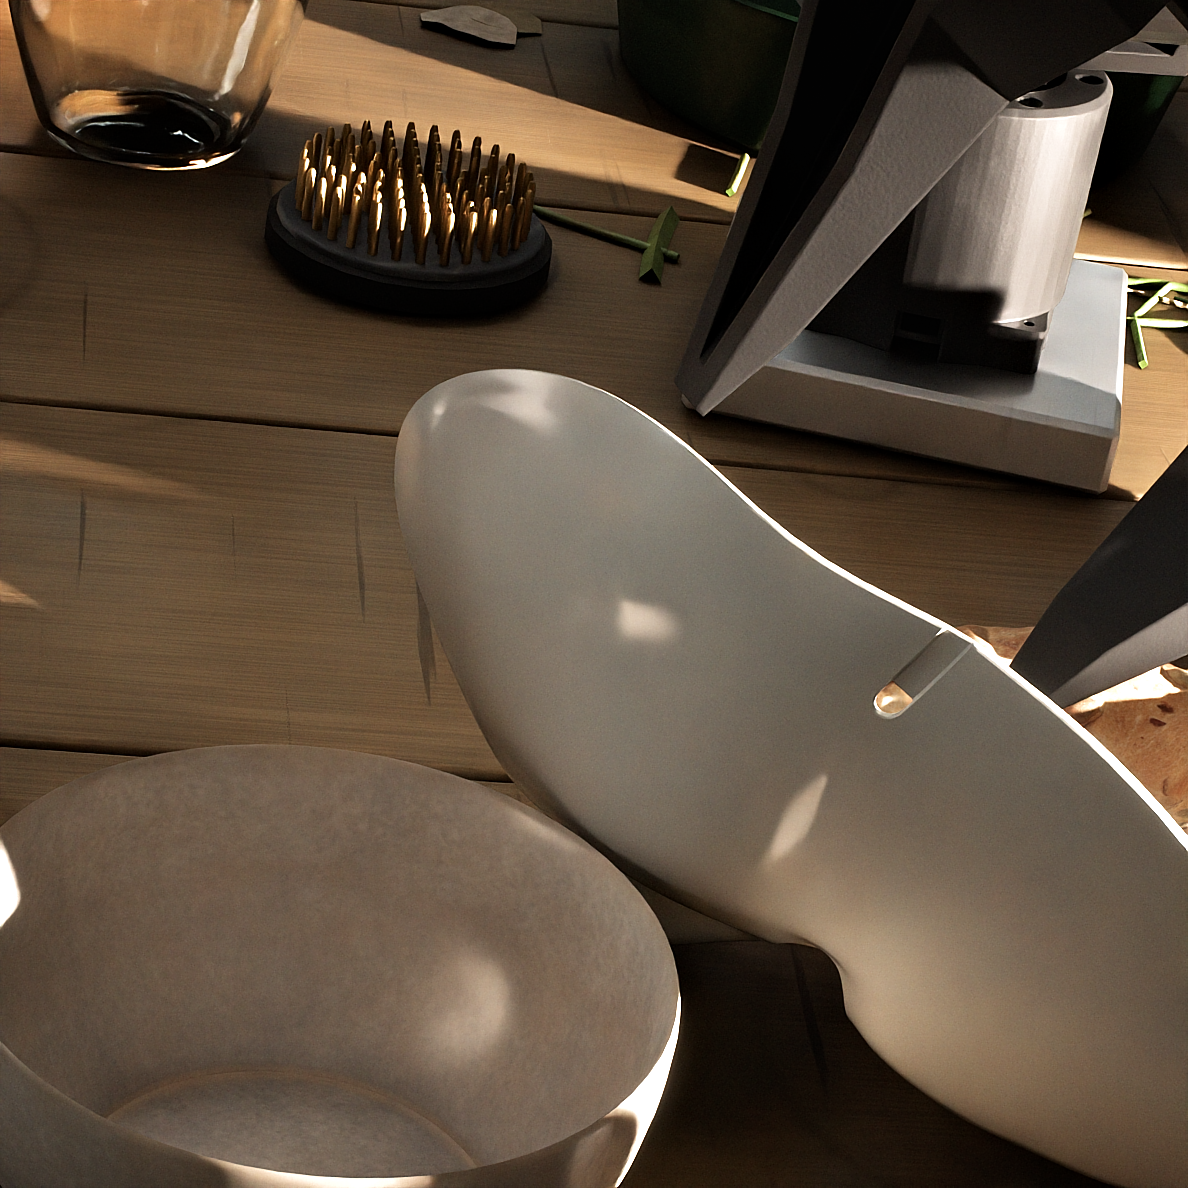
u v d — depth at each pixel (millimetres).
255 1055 508
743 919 484
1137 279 836
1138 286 836
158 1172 420
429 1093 505
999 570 695
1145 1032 455
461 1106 502
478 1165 497
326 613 637
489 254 762
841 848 457
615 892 487
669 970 469
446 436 483
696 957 559
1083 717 593
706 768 459
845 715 444
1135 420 769
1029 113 711
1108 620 474
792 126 445
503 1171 426
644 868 488
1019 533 711
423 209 755
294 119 847
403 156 799
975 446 726
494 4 942
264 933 509
